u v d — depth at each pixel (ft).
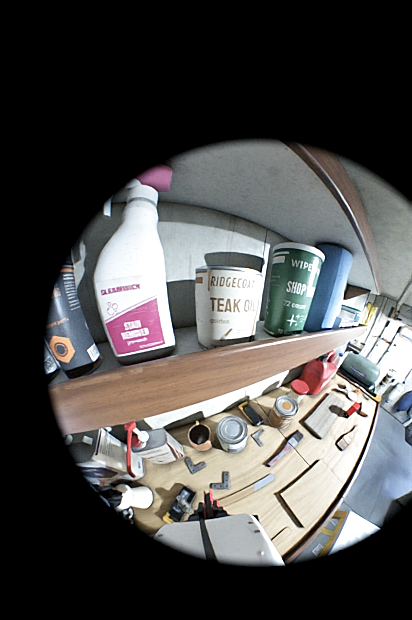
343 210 0.302
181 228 0.459
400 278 1.853
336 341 0.949
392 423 4.187
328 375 2.016
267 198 0.365
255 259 0.856
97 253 0.228
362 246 0.539
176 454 0.886
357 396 2.263
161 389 0.275
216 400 1.488
